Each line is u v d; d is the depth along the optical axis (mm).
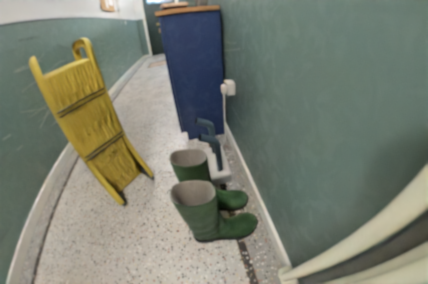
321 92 272
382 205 170
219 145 744
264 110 540
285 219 507
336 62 219
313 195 346
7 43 456
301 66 309
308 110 322
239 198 754
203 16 717
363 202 207
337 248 164
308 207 370
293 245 463
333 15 190
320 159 309
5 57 464
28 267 402
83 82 520
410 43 100
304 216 391
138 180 913
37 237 545
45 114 867
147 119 1455
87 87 539
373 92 169
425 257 60
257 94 568
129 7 2983
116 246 602
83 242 589
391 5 102
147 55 4262
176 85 919
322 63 250
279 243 559
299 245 425
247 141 791
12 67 533
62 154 1011
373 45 148
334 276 232
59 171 943
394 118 145
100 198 803
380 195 175
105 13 1849
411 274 63
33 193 657
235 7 560
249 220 663
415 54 99
